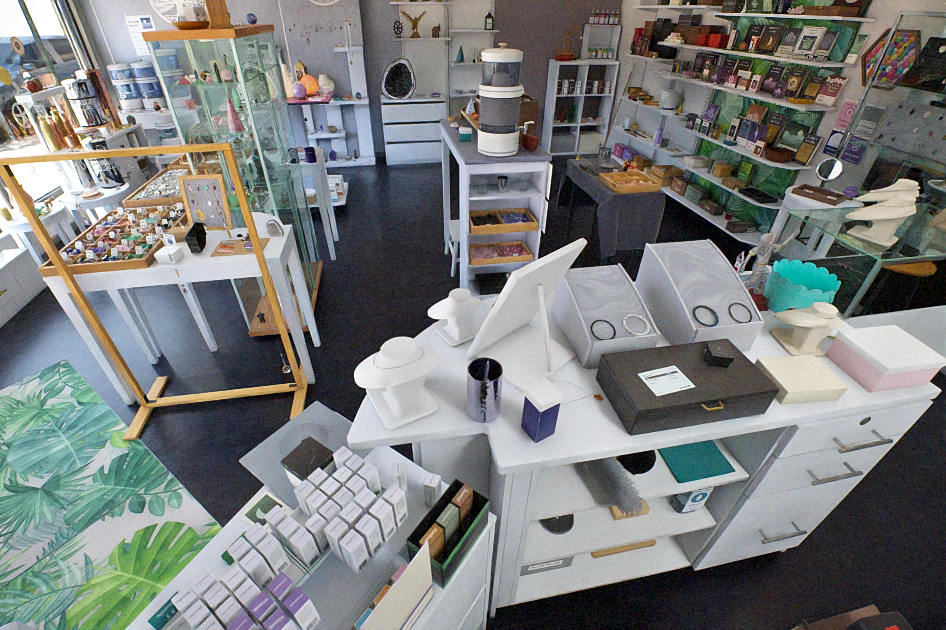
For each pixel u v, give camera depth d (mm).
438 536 780
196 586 700
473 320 1307
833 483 1257
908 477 1853
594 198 3033
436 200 4549
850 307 1337
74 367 2414
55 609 1413
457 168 5462
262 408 2183
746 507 1233
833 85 2831
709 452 1229
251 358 2494
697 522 1327
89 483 1812
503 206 2762
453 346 1202
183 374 2379
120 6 4331
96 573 1515
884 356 1046
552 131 6086
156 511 1717
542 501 1113
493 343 1189
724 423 984
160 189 2482
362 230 3931
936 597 1452
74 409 2153
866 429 1091
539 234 2676
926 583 1491
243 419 2122
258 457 1044
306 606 650
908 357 1042
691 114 3960
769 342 1226
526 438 950
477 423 984
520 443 939
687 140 4409
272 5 4577
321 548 815
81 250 1843
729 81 3531
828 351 1168
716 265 1241
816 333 1137
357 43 4931
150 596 1460
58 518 1680
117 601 1443
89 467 1877
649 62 4884
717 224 3739
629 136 5469
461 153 2409
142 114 4629
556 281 1110
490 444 963
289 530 782
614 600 1473
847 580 1510
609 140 5975
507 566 1209
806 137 3071
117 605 1432
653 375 993
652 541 1524
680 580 1524
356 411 2173
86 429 2050
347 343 2612
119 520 1681
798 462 1125
